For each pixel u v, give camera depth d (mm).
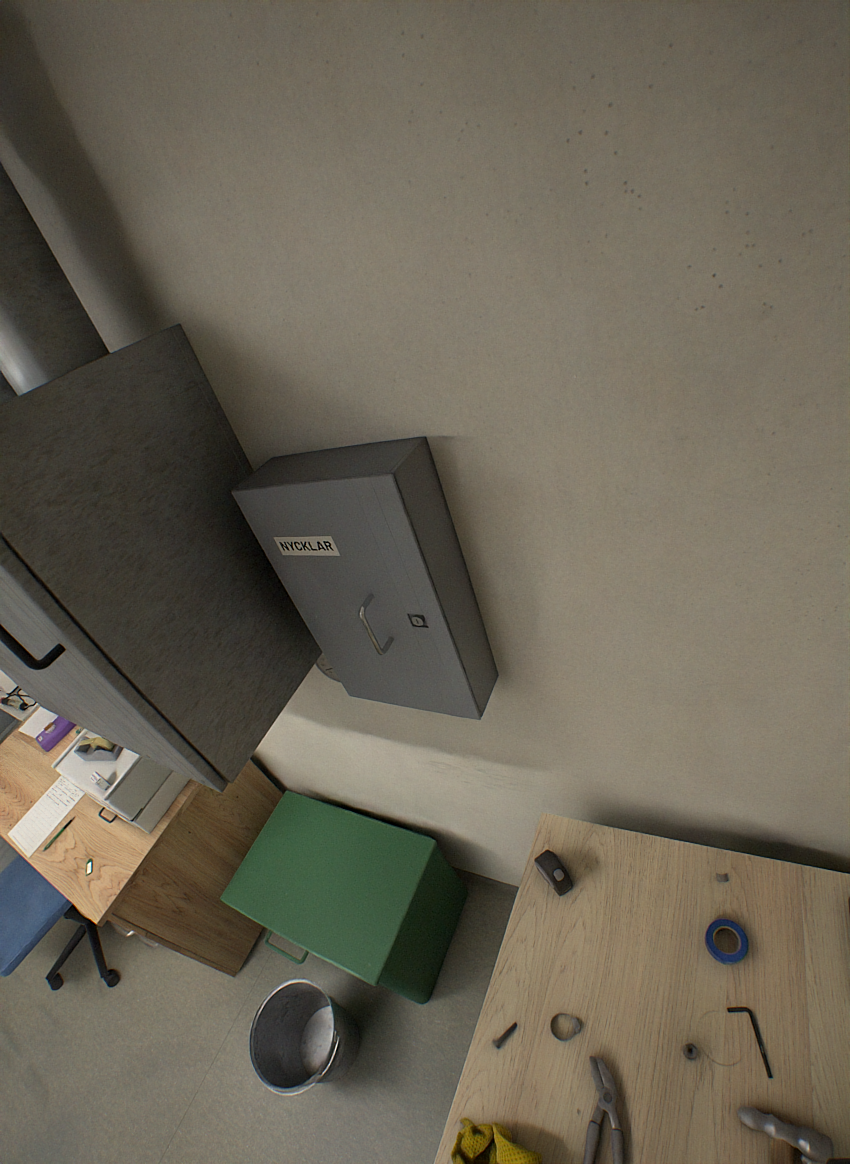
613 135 309
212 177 438
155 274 543
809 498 422
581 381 446
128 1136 1294
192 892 1444
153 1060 1453
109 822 1372
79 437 482
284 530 627
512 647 744
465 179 366
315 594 694
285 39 337
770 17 238
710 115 280
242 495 614
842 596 469
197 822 1469
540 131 324
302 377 568
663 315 378
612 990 673
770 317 345
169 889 1370
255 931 1682
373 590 635
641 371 416
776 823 776
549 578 626
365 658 754
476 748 1002
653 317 382
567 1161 538
